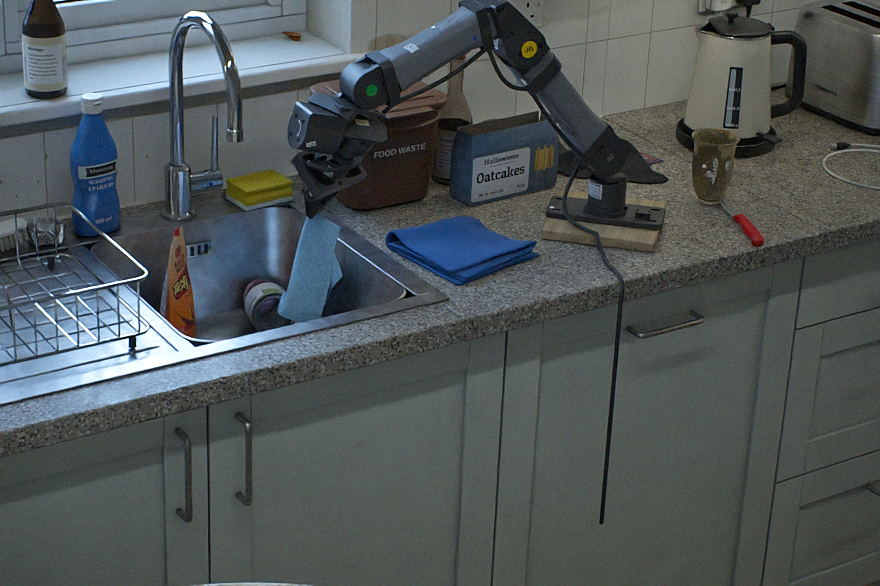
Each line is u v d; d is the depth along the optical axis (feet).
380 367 9.160
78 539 8.617
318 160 9.304
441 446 9.599
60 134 9.886
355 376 9.097
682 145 11.425
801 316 10.664
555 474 10.116
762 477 11.011
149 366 8.566
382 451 9.400
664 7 11.772
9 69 10.126
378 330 9.014
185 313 9.800
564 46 11.463
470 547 9.947
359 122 9.287
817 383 10.995
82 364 8.592
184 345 8.784
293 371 8.718
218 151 10.438
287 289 9.931
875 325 11.043
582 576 10.535
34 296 9.214
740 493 10.995
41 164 9.892
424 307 9.260
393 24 10.741
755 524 11.139
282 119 10.582
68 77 10.110
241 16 10.759
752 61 11.121
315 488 9.257
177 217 10.058
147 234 9.941
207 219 10.106
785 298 10.536
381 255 9.766
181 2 10.609
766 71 11.214
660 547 10.796
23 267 9.337
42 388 8.341
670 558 10.879
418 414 9.435
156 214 10.134
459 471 9.731
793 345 10.730
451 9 10.916
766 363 10.655
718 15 11.919
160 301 10.118
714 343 10.398
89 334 8.721
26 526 8.440
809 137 11.636
